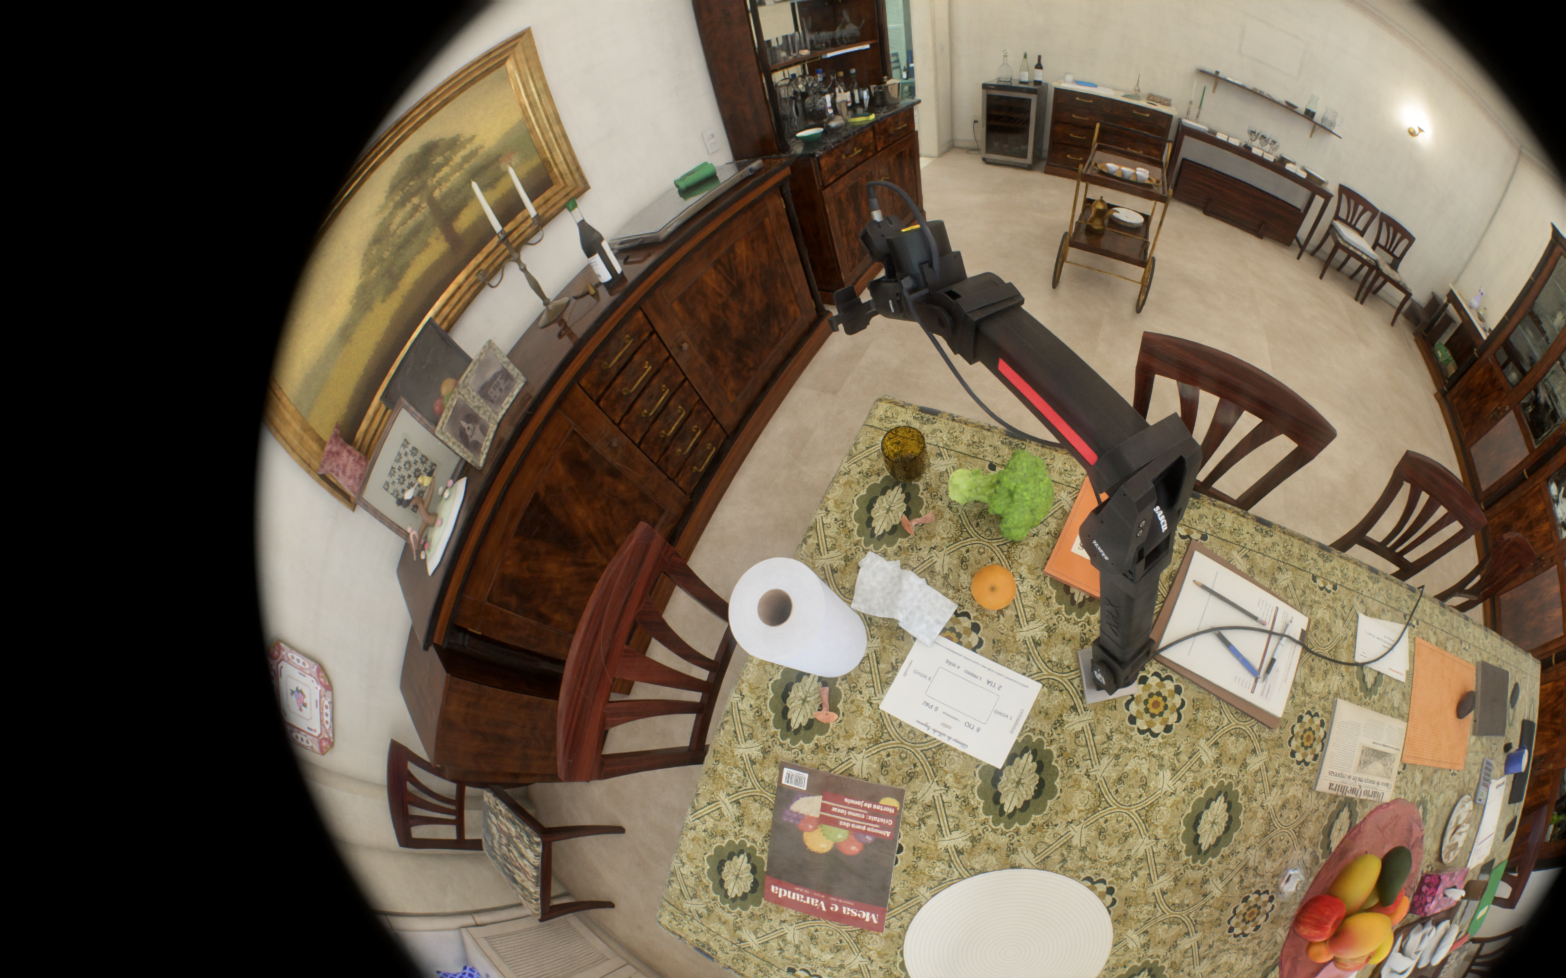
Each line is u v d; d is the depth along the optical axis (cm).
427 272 37.8
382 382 35.4
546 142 52.2
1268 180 234.8
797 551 74.5
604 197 90.7
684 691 134.0
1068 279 221.3
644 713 63.9
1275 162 196.6
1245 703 60.2
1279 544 72.9
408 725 48.8
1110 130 236.4
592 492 104.0
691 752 73.9
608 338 88.8
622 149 84.1
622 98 67.5
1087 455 33.3
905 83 387.0
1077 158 271.5
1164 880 49.5
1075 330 202.1
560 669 97.9
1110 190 284.2
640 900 94.9
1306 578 69.9
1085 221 195.3
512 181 50.6
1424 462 66.3
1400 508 158.4
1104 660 53.8
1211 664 63.0
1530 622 78.6
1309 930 25.0
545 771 89.9
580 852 99.5
